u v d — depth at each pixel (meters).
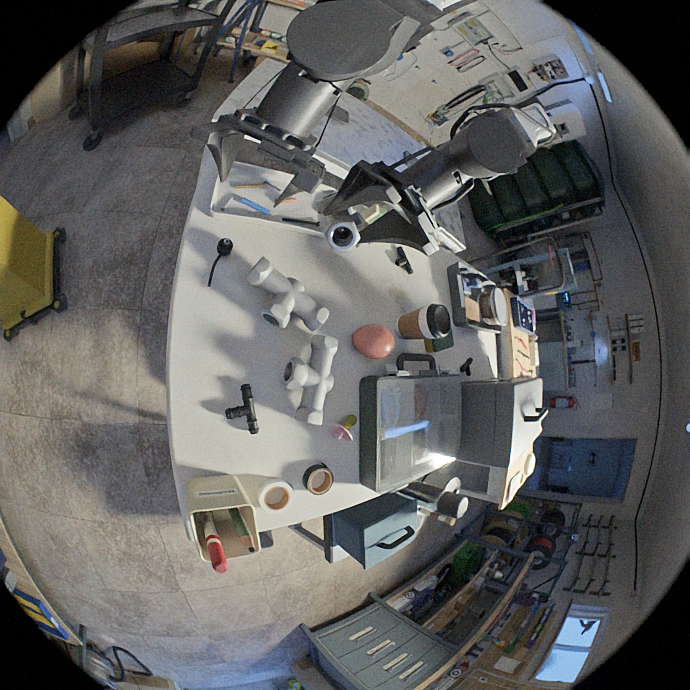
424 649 0.669
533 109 0.166
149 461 0.741
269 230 0.361
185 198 0.866
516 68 0.692
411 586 1.308
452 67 1.006
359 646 0.771
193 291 0.294
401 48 0.071
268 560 0.955
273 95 0.120
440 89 1.323
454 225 0.656
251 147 1.050
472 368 0.692
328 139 0.403
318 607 1.057
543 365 2.551
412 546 1.555
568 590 0.864
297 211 0.388
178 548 0.728
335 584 1.148
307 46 0.058
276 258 0.367
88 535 0.477
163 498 0.746
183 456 0.270
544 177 1.683
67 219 0.514
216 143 0.145
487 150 0.140
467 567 1.683
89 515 0.515
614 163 1.059
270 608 0.895
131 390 0.735
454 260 0.688
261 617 0.850
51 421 0.489
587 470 4.214
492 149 0.138
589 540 1.372
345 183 0.262
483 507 2.316
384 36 0.052
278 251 0.369
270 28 0.662
